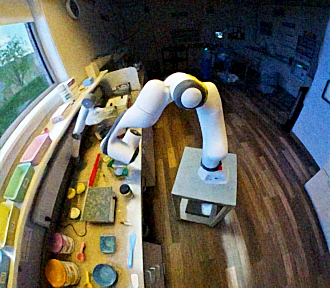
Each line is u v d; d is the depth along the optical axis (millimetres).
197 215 1329
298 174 1482
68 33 961
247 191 1540
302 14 1422
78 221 715
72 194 804
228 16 3570
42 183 680
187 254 1188
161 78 4586
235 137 2197
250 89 3351
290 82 2873
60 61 911
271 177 1582
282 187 1440
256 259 972
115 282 466
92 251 585
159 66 5217
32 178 460
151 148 1891
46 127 766
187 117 2754
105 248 592
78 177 959
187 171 948
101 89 1809
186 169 960
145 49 4627
